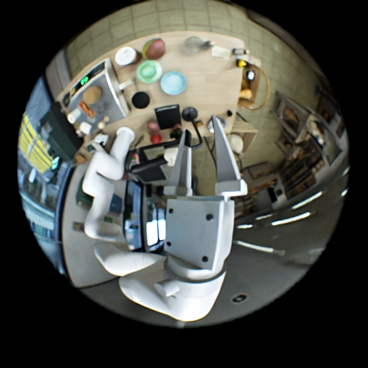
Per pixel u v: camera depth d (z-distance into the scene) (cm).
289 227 105.8
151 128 45.3
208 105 48.0
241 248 157.8
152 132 47.3
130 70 26.7
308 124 55.8
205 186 410.1
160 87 37.2
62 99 17.8
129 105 41.0
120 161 40.5
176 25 32.1
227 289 35.3
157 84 35.6
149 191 301.0
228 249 6.9
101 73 18.6
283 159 353.8
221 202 6.9
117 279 47.7
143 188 301.6
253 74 38.7
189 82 36.9
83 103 22.9
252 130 85.4
